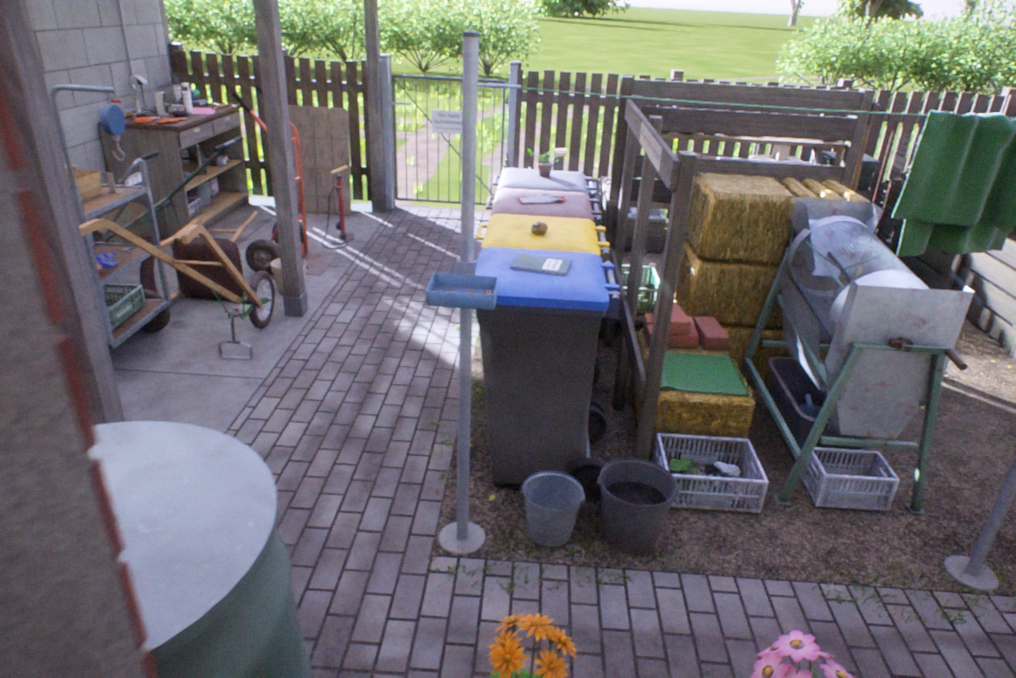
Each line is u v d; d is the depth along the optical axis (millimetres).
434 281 2143
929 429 2711
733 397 2997
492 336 2544
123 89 5436
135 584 848
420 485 2896
